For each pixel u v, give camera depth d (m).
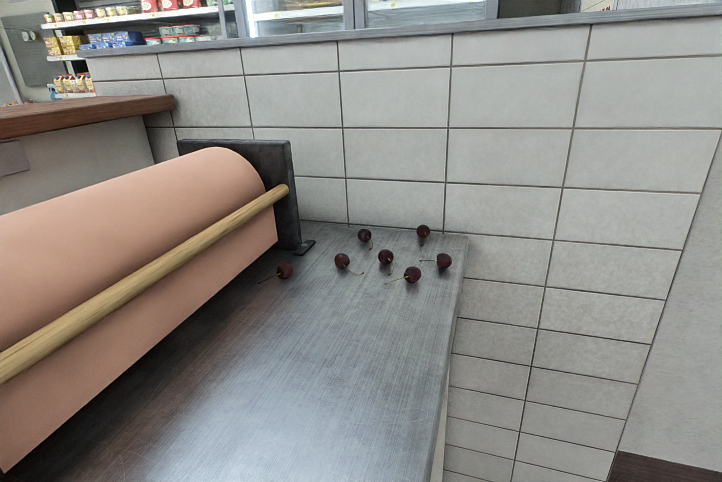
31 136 0.677
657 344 0.854
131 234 0.444
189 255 0.466
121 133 0.840
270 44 0.733
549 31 0.603
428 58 0.670
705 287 0.778
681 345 0.839
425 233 0.753
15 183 0.660
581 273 0.741
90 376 0.385
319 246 0.754
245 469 0.347
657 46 0.572
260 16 2.236
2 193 0.644
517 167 0.698
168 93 0.854
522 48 0.623
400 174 0.769
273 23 2.469
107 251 0.415
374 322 0.530
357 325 0.526
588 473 0.930
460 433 1.003
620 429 0.854
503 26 0.610
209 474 0.344
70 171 0.745
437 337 0.496
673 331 0.832
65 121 0.631
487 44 0.635
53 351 0.328
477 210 0.752
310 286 0.622
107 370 0.402
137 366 0.473
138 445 0.374
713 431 0.897
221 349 0.494
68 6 3.173
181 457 0.360
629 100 0.608
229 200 0.595
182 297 0.495
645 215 0.667
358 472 0.339
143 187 0.498
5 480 0.348
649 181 0.645
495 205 0.738
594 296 0.751
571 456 0.925
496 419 0.948
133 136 0.869
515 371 0.875
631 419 0.949
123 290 0.386
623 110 0.616
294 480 0.335
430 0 1.951
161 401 0.422
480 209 0.750
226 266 0.576
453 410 0.978
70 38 2.931
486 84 0.659
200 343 0.507
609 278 0.729
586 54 0.601
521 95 0.650
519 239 0.750
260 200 0.612
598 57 0.598
